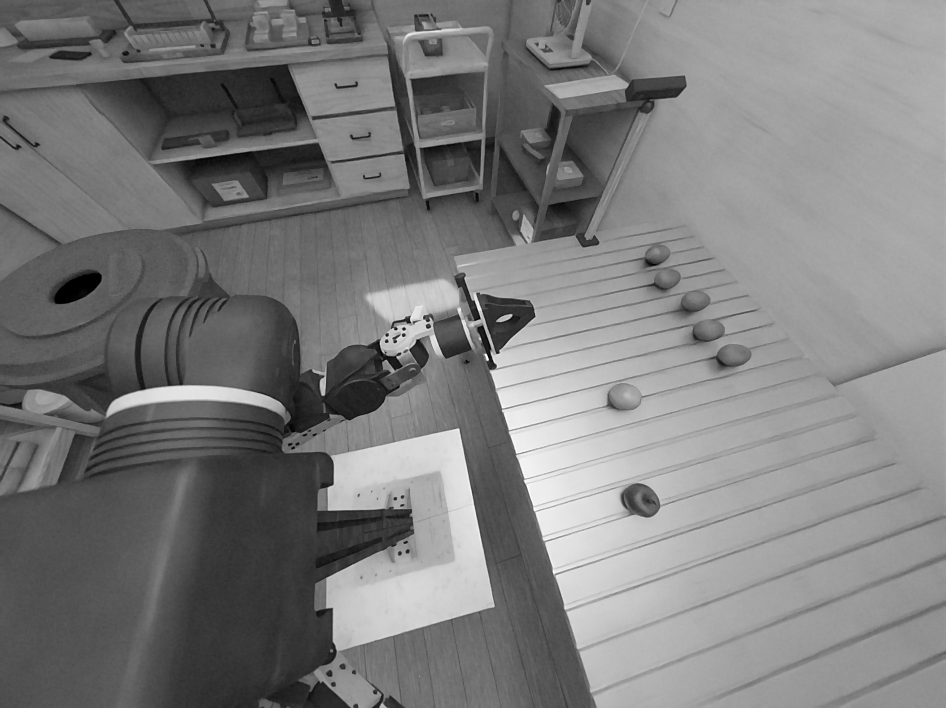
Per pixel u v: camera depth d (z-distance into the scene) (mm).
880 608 520
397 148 1878
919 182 593
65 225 1744
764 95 791
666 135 1084
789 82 739
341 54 1431
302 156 2252
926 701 464
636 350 775
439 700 948
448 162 1953
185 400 176
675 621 510
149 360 187
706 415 690
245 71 1794
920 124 576
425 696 952
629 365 753
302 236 2018
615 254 950
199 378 192
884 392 678
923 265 612
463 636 1023
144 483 129
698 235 1057
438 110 1893
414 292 1780
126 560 115
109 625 106
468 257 940
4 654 102
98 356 751
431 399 1447
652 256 891
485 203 2205
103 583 112
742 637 502
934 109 558
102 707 96
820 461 640
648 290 876
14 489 1081
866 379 702
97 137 1467
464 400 1445
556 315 830
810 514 591
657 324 816
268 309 226
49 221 1706
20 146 1420
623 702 462
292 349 252
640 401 651
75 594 110
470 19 1886
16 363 714
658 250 881
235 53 1380
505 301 406
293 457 216
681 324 816
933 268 601
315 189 2099
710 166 964
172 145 1671
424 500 800
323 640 205
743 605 521
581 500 601
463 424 1387
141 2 1492
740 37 811
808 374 743
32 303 791
